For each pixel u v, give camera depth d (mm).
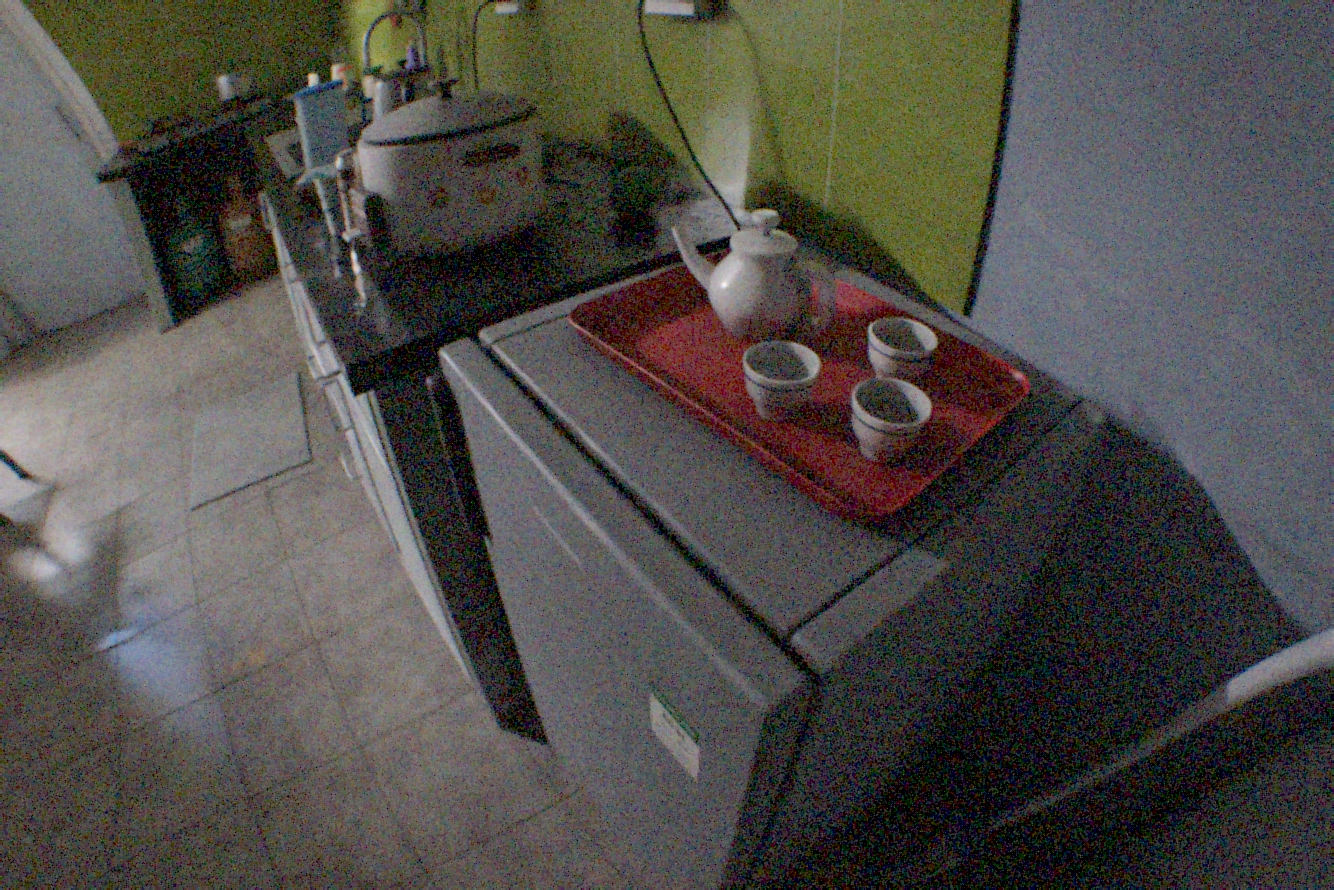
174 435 1882
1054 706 838
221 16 2362
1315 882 389
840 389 570
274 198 1185
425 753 1151
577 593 548
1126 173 507
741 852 528
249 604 1384
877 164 754
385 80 1016
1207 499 553
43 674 1144
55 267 2479
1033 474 492
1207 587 576
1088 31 463
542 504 527
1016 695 899
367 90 2031
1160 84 433
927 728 789
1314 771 463
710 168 1002
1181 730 468
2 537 1475
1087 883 766
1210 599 575
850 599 405
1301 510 459
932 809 1069
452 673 1296
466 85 1619
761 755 383
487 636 1042
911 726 685
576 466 499
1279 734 533
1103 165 525
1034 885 911
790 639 395
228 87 2278
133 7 2169
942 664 587
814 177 844
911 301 704
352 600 1423
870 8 645
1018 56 541
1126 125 481
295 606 1395
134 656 1208
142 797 959
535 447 515
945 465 493
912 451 509
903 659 466
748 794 427
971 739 1020
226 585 1420
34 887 853
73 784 968
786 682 363
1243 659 549
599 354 612
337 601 1417
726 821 490
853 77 718
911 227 755
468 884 954
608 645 537
